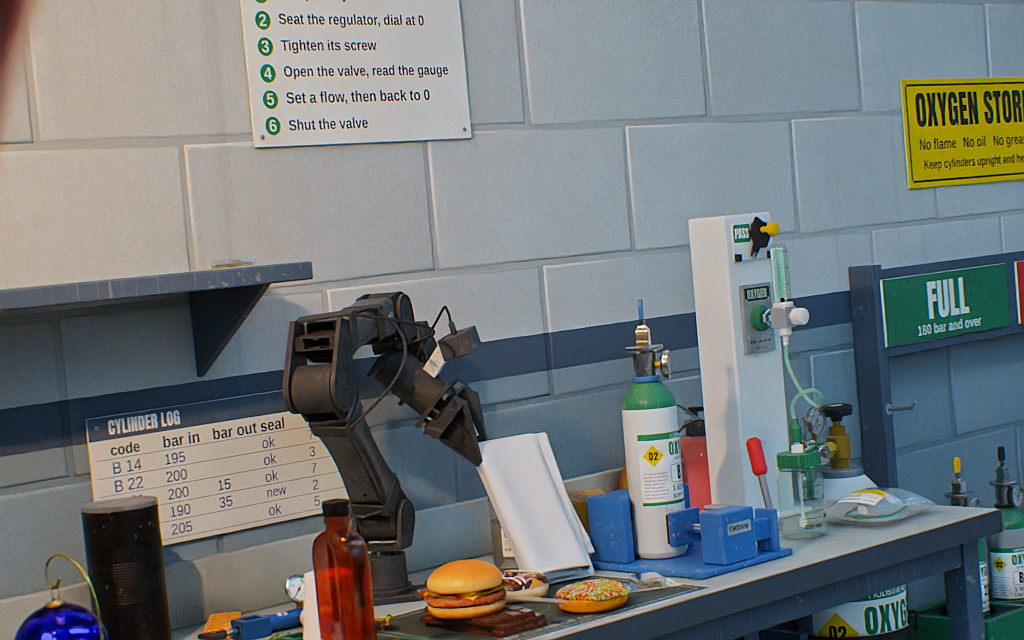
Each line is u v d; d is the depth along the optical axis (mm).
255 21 2793
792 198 3623
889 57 3835
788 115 3623
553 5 3209
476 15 3094
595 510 2835
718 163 3482
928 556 2981
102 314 2623
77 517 2592
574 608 2504
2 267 2523
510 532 2739
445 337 2778
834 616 3434
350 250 2912
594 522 2839
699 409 3264
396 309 2761
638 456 2804
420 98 3001
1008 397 4099
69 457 2588
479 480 3081
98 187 2622
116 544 2469
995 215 4082
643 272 3346
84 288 2380
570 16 3235
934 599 3909
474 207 3082
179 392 2703
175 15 2710
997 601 3773
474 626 2448
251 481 2775
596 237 3269
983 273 3928
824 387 3678
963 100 3993
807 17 3663
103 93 2630
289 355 2574
